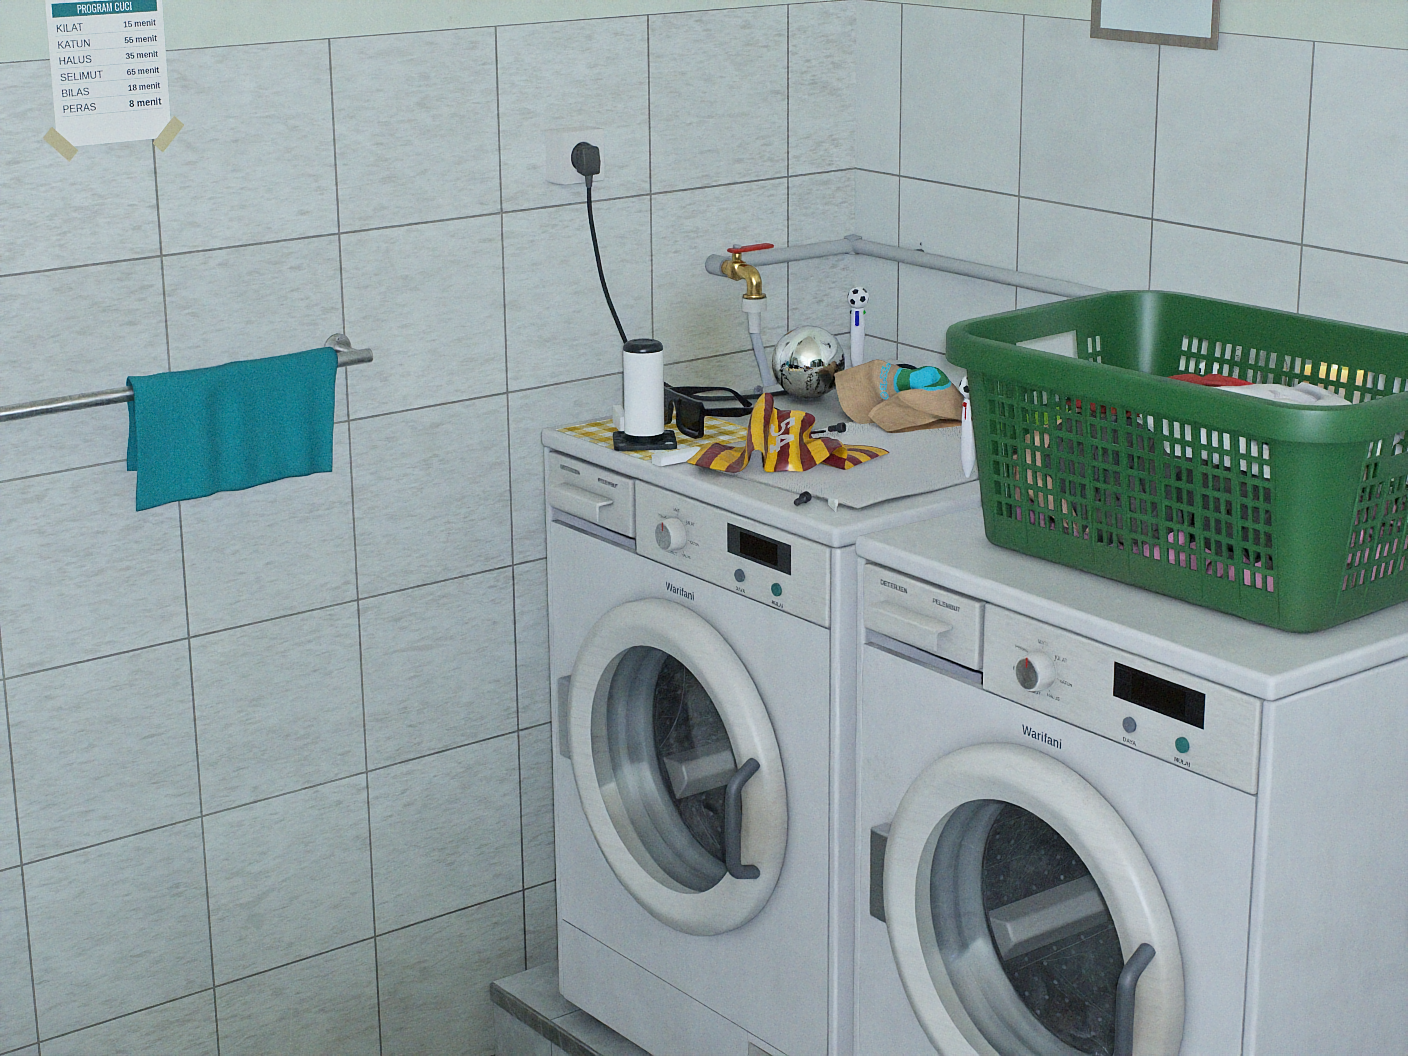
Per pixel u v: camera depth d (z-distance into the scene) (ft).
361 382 10.851
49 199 9.801
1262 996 7.974
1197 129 10.499
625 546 10.430
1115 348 9.424
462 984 11.936
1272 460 7.828
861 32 12.077
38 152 9.731
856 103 12.200
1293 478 7.809
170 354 10.267
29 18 9.589
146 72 9.923
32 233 9.789
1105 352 9.393
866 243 12.175
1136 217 10.865
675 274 11.764
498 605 11.566
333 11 10.371
